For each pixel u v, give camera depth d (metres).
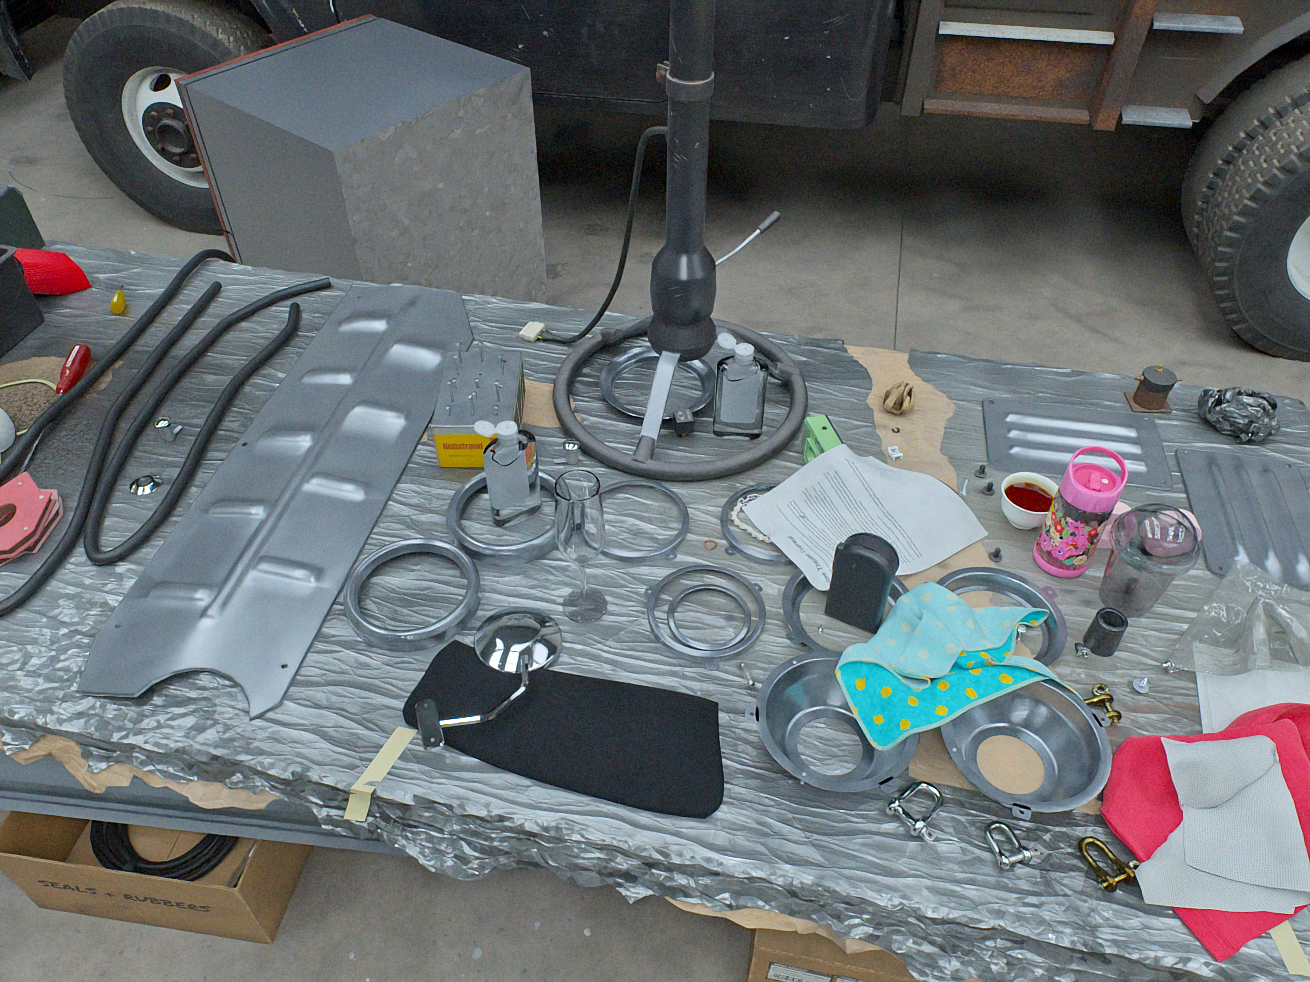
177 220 3.507
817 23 2.659
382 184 2.217
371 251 2.278
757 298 3.231
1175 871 0.991
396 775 1.092
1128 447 1.477
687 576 1.303
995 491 1.420
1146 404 1.545
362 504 1.394
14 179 3.844
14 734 1.165
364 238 2.245
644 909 1.782
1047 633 1.233
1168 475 1.438
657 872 1.042
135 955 1.724
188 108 2.393
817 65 2.738
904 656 1.177
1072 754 1.089
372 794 1.079
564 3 2.744
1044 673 1.103
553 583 1.295
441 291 1.778
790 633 1.209
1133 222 3.593
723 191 3.768
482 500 1.408
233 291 1.804
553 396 1.547
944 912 0.981
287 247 2.450
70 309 1.762
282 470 1.432
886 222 3.594
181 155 3.301
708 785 1.073
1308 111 2.647
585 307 3.194
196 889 1.606
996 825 1.041
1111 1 2.726
